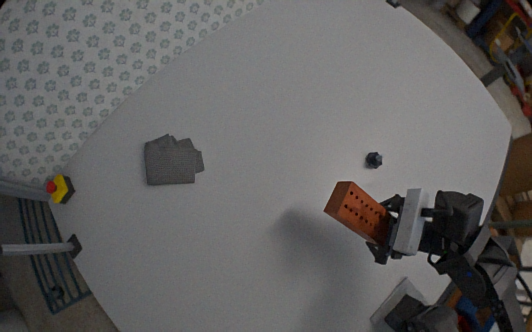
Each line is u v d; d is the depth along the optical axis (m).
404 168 0.521
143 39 0.455
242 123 0.546
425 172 0.519
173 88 0.572
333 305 0.456
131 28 0.400
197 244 0.487
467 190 0.507
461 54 1.541
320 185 0.513
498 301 0.133
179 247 0.485
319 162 0.525
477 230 0.213
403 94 0.568
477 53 1.575
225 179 0.517
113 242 0.485
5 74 0.182
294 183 0.515
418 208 0.229
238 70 0.581
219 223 0.497
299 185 0.514
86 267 0.468
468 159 0.527
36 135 0.368
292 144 0.534
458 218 0.211
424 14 1.651
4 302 0.970
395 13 0.655
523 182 0.795
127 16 0.364
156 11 0.412
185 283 0.468
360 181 0.515
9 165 0.320
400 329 0.370
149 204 0.506
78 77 0.382
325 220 0.497
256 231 0.493
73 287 1.116
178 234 0.491
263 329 0.445
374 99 0.562
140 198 0.509
